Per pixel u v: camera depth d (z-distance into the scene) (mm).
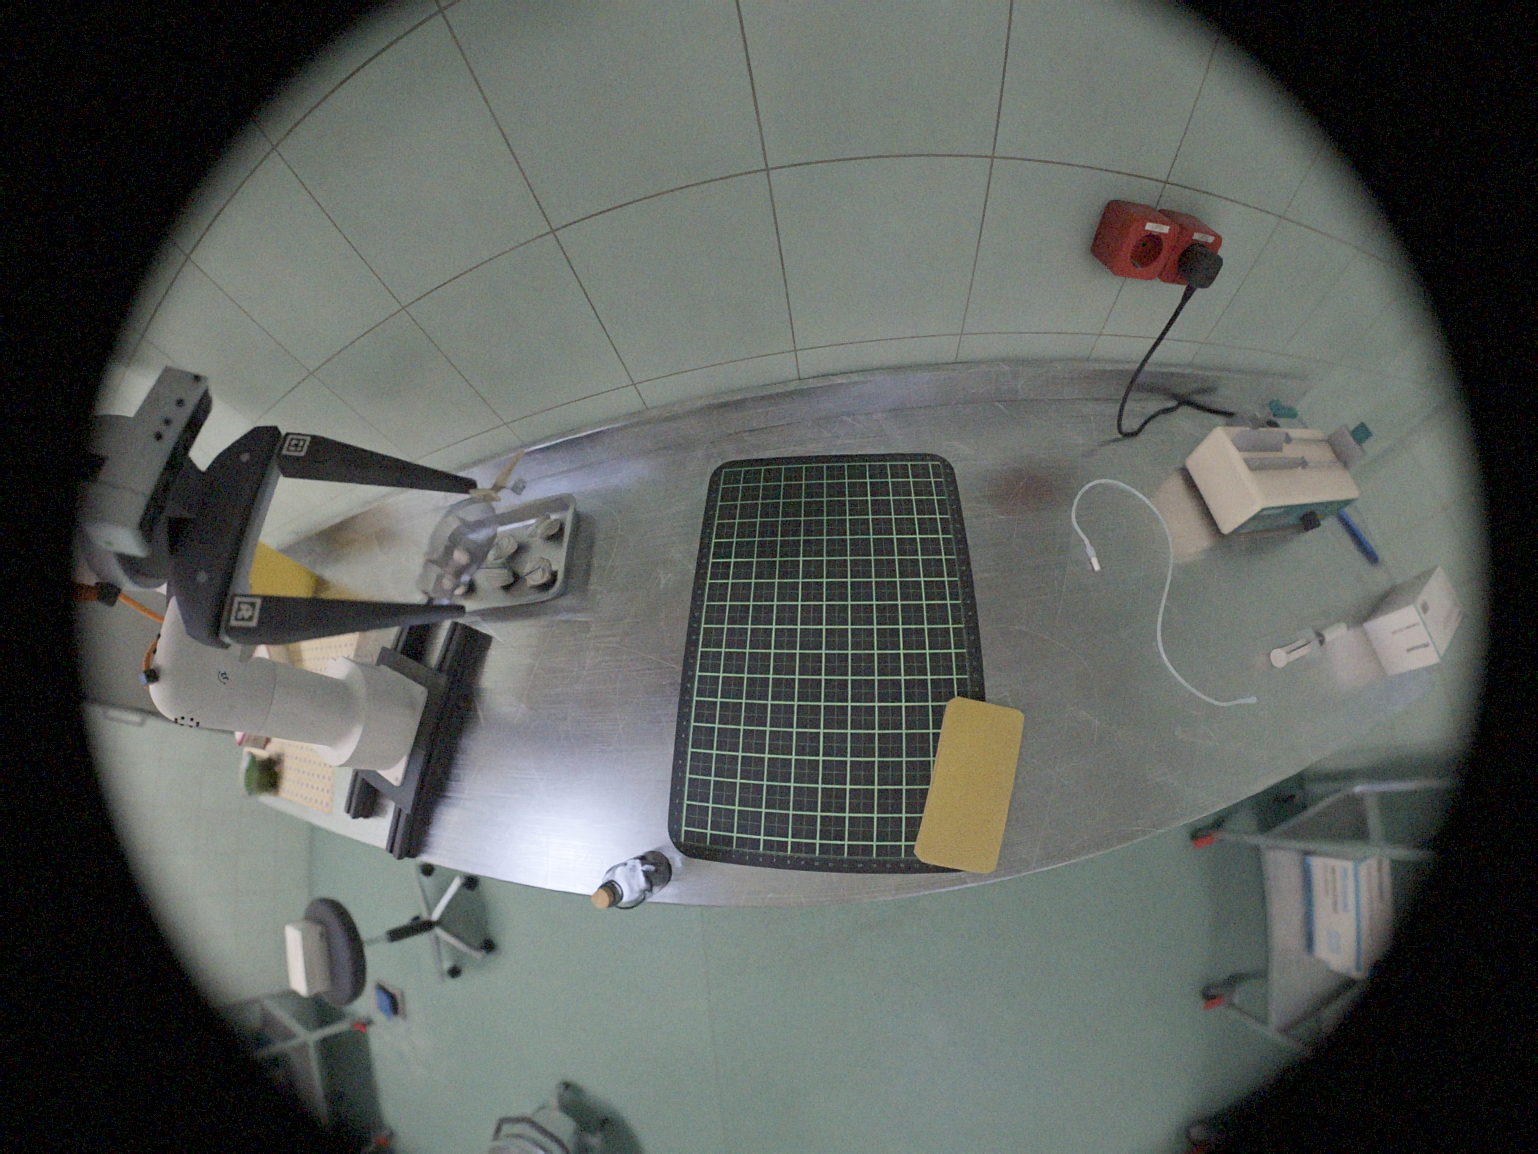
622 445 525
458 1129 673
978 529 426
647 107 196
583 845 353
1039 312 380
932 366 453
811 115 214
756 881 324
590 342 393
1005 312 385
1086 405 475
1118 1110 541
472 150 190
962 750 326
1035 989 800
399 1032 855
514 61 141
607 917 1054
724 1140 698
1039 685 354
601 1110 755
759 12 142
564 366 415
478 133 180
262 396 306
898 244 320
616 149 222
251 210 139
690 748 378
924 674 375
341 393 354
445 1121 683
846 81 189
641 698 407
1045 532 413
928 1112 680
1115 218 249
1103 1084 602
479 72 139
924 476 459
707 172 252
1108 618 366
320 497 509
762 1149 675
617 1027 894
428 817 380
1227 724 297
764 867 327
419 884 1049
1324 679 278
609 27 137
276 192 140
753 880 325
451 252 262
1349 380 356
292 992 770
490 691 435
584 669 429
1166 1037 615
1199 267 235
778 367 457
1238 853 799
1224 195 203
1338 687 269
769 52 168
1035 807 312
